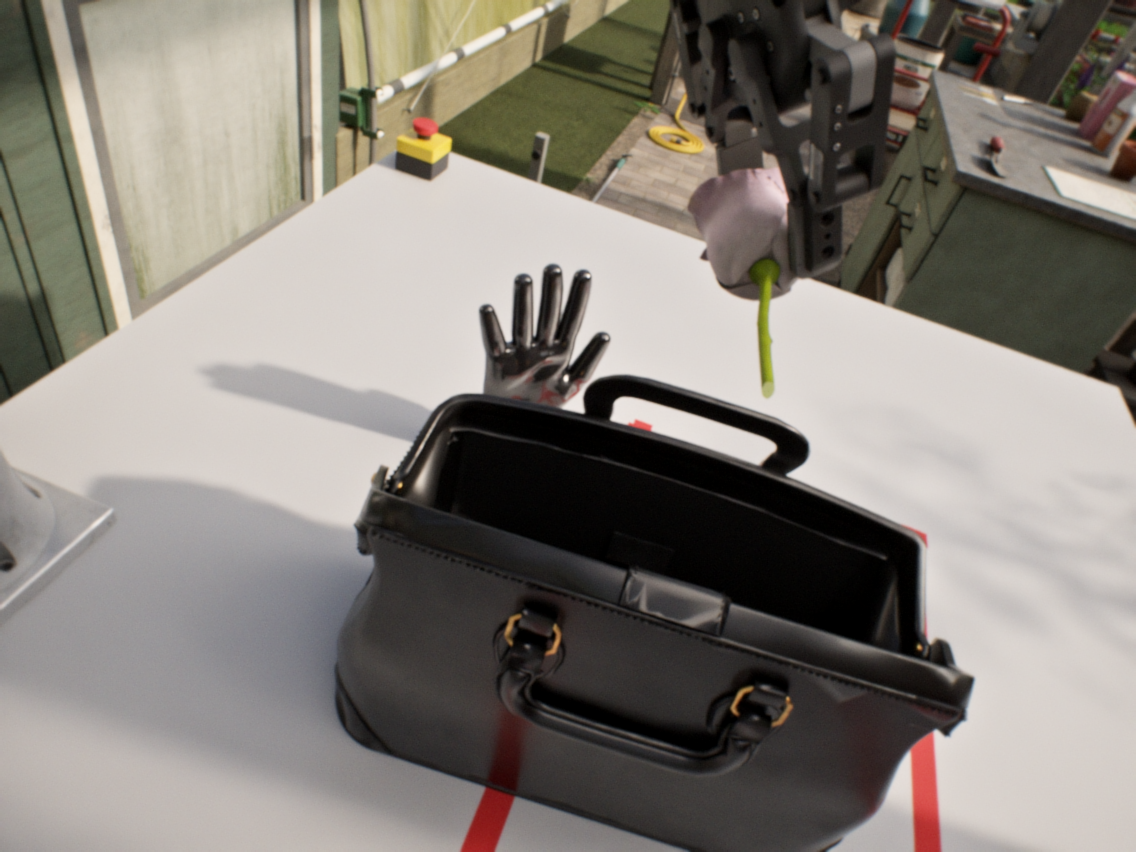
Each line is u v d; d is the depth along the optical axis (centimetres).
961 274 209.5
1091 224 190.4
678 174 384.7
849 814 48.0
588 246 120.9
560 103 425.3
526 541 40.1
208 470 72.0
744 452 91.1
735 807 49.9
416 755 55.3
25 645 56.4
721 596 39.5
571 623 41.3
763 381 27.0
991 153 209.5
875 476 93.0
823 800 47.4
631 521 59.8
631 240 125.6
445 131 362.8
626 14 610.0
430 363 90.8
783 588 60.4
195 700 56.1
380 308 96.8
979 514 91.9
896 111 445.2
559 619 41.3
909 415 104.7
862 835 59.2
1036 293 206.4
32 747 51.5
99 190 185.2
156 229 212.6
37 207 171.3
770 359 28.1
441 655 46.2
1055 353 214.6
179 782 51.8
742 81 29.1
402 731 53.3
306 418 79.7
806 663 39.6
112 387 77.1
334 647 61.5
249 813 51.3
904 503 90.4
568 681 44.8
